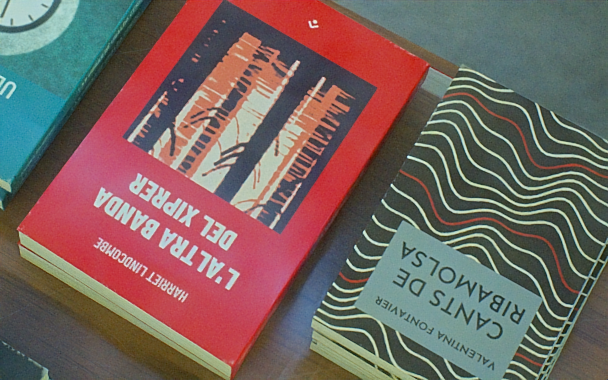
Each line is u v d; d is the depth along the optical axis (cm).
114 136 96.8
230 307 92.0
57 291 96.9
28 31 100.0
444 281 92.2
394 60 99.7
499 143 96.3
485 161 95.7
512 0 209.0
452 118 97.0
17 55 99.2
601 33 207.0
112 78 103.6
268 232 94.2
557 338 90.8
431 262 92.7
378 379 92.8
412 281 92.1
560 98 202.5
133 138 96.8
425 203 94.4
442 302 91.6
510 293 91.9
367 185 100.5
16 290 96.8
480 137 96.4
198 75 98.9
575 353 95.8
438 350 90.3
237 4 101.2
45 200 94.7
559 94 202.7
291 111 97.9
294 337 95.9
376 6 208.1
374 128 97.5
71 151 101.2
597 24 207.6
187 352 94.5
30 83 98.3
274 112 97.8
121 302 93.2
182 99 98.1
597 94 202.8
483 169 95.5
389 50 100.0
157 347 95.4
